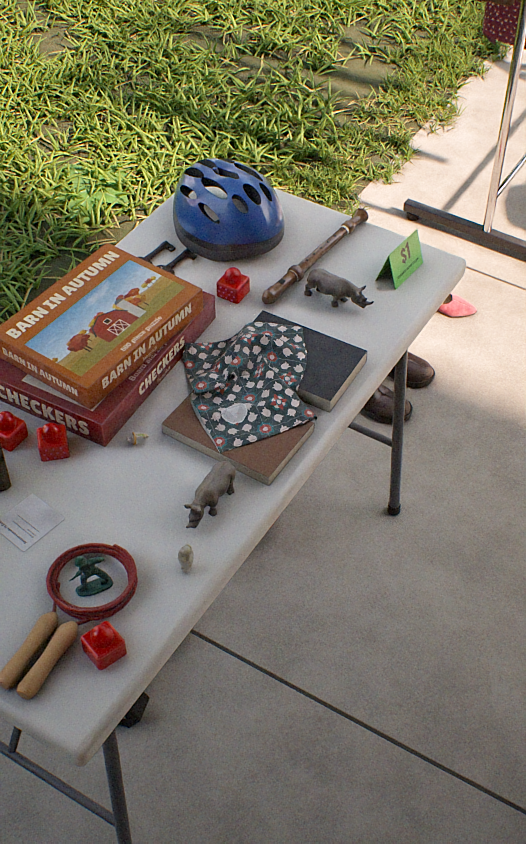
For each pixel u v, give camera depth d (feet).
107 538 5.684
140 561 5.588
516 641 8.051
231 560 5.603
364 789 7.304
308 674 7.886
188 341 6.558
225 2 14.310
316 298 6.903
